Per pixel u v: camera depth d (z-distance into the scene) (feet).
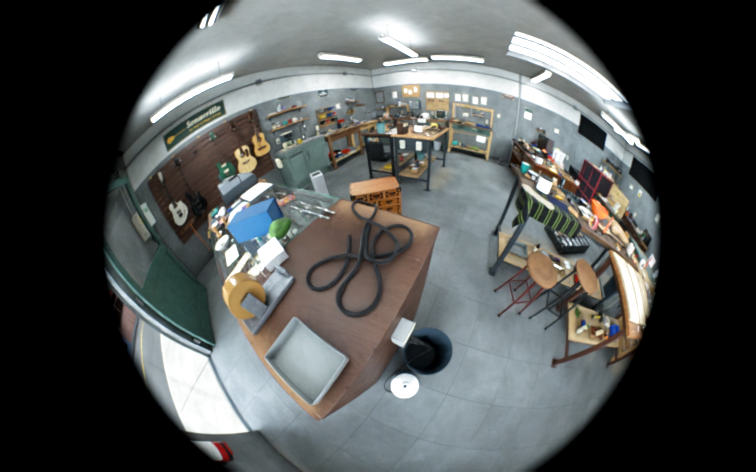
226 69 1.981
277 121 7.187
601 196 3.100
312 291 1.206
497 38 2.029
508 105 7.710
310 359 0.805
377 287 1.199
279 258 1.403
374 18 2.338
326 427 1.727
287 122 7.819
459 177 8.985
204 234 5.344
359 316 1.043
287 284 1.203
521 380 1.839
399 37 4.228
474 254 4.937
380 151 10.718
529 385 1.616
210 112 3.207
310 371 0.742
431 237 1.509
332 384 0.690
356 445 1.394
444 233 5.772
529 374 1.849
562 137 5.880
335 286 1.231
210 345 2.654
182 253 4.031
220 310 3.815
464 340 3.123
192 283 3.491
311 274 1.328
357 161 12.312
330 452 1.138
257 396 1.962
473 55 5.050
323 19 1.853
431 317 3.720
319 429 1.652
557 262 3.316
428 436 1.483
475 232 5.639
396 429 1.739
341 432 1.662
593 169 3.416
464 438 1.201
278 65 4.603
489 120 9.722
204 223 5.238
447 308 3.824
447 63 7.796
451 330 3.381
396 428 1.760
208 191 4.984
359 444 1.422
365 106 13.160
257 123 6.123
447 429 1.532
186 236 4.174
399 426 1.796
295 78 6.377
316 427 1.684
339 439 1.496
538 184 2.614
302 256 1.487
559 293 3.070
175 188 2.999
